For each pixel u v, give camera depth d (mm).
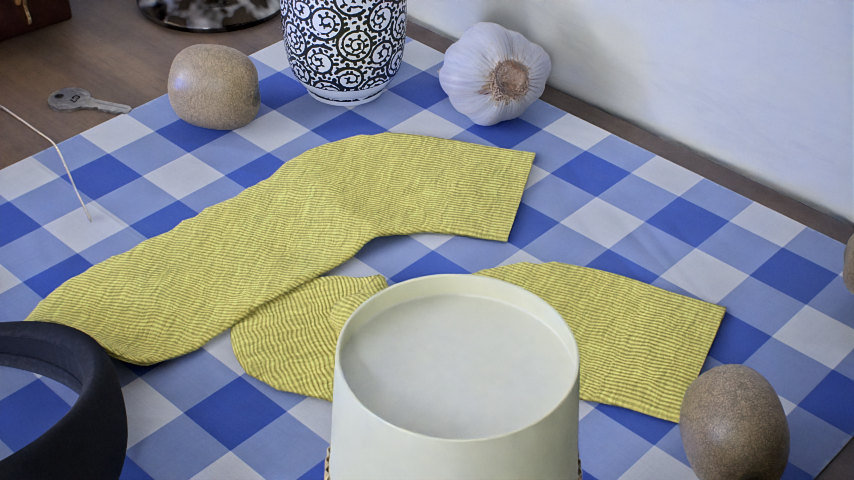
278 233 604
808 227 619
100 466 455
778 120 642
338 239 597
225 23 770
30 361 524
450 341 345
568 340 339
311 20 659
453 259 595
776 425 453
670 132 697
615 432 507
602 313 560
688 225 619
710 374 473
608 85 714
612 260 596
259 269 580
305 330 547
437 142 669
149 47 757
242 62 655
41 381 527
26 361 525
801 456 498
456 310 355
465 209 621
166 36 768
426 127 687
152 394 521
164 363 536
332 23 656
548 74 676
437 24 793
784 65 624
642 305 564
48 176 646
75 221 616
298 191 628
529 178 649
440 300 359
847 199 634
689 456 472
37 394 521
